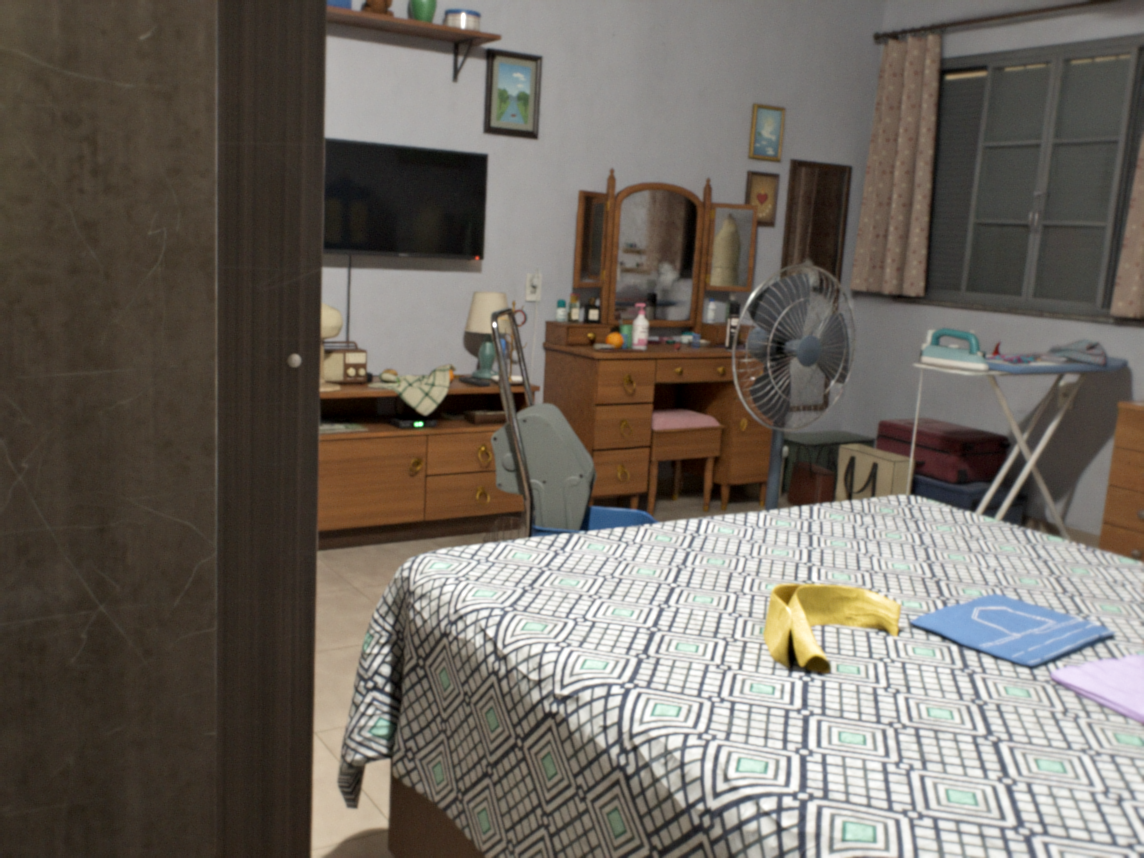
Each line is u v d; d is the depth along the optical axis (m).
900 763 1.274
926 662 1.596
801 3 5.364
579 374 4.678
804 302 2.691
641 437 4.738
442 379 4.277
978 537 2.329
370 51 4.253
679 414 5.043
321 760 2.538
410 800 1.977
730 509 5.174
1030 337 5.030
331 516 4.091
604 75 4.837
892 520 2.434
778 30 5.316
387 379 4.249
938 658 1.614
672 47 5.003
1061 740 1.361
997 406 5.195
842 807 1.157
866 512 2.491
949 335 4.066
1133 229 4.503
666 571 1.962
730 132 5.269
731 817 1.189
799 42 5.400
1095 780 1.260
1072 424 4.873
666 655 1.564
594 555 2.033
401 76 4.338
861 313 5.883
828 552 2.146
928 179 5.355
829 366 2.781
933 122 5.310
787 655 1.535
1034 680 1.551
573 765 1.441
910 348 5.615
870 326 5.834
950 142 5.495
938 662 1.598
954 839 1.115
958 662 1.603
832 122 5.611
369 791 2.412
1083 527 4.850
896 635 1.694
